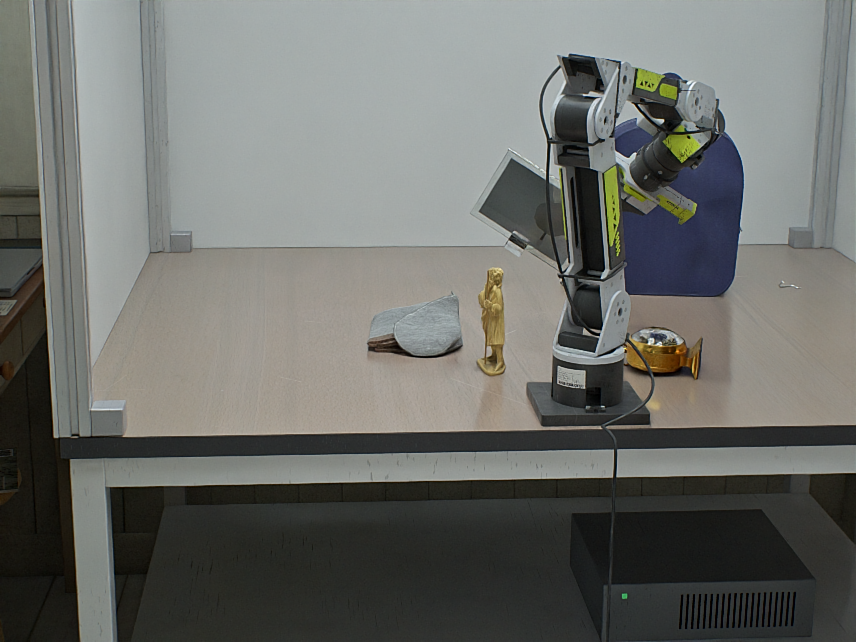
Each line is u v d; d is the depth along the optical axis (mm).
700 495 3046
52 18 1689
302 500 3177
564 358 1891
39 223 2982
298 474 1858
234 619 2479
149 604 2531
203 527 2858
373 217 2898
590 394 1908
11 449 2637
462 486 3193
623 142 2483
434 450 1853
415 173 2882
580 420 1870
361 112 2843
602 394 1891
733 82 2884
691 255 2519
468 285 2607
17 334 2486
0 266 2621
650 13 2837
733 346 2240
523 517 2922
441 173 2886
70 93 1704
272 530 2847
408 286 2595
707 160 2478
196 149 2837
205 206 2867
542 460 1878
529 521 2903
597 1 2823
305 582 2622
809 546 2798
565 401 1903
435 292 2554
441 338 2172
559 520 2909
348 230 2901
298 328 2316
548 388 1975
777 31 2865
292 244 2900
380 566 2691
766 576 2422
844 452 1908
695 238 2508
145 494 3148
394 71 2827
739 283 2642
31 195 2956
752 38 2865
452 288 2584
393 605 2537
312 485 3169
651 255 2523
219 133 2832
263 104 2824
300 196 2876
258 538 2809
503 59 2838
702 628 2419
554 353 1912
